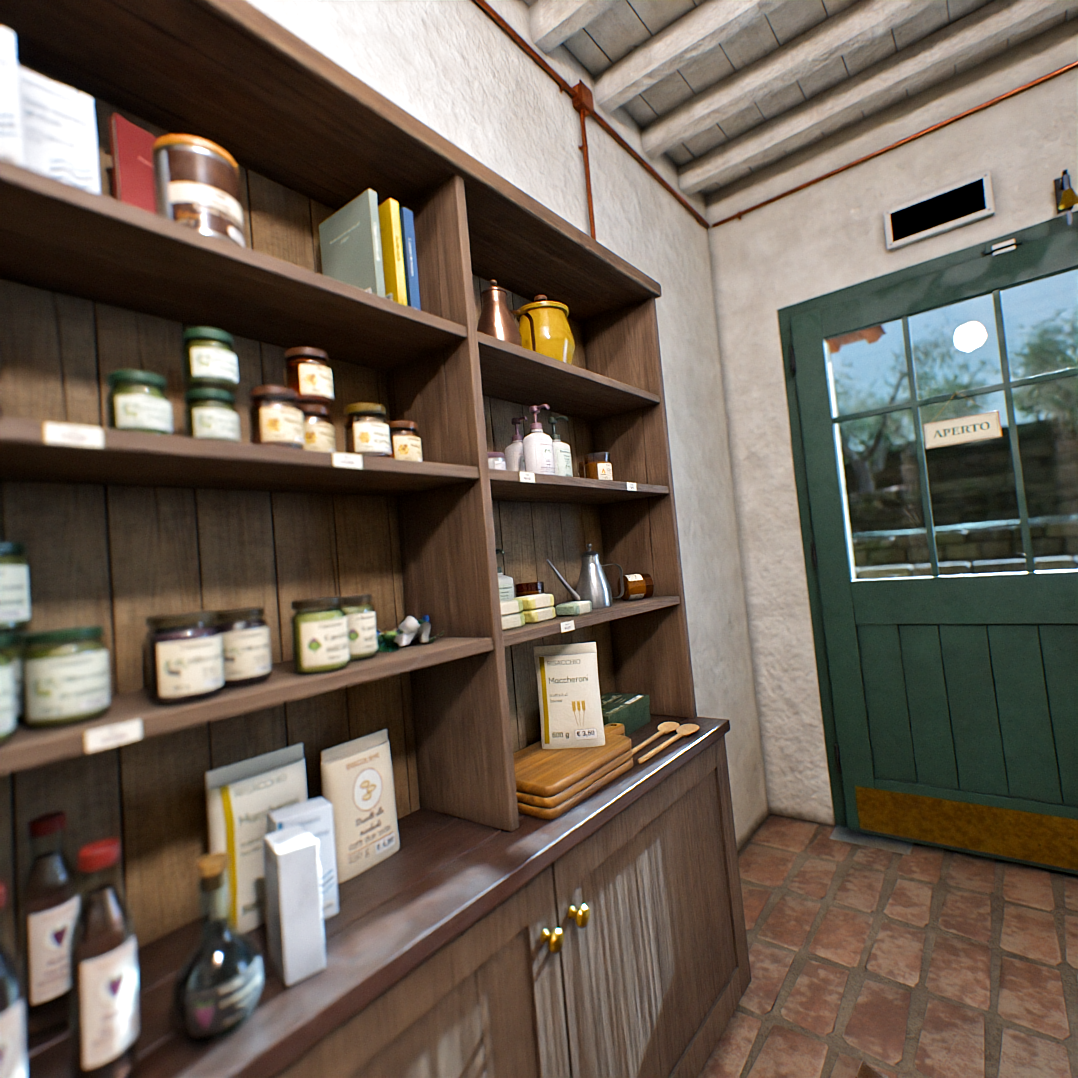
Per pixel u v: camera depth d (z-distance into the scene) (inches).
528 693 59.28
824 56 79.63
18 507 30.45
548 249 55.73
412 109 55.84
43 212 25.95
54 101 27.56
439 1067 32.09
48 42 31.59
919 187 93.48
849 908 79.66
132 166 33.08
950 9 79.30
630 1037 45.85
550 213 51.93
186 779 35.04
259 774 34.53
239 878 32.82
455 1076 32.84
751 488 109.75
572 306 68.61
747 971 62.69
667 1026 50.10
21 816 29.45
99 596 32.66
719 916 59.68
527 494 55.39
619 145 88.31
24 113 26.73
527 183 69.11
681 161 103.60
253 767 34.77
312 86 35.43
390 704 46.47
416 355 46.08
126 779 32.80
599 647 69.97
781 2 70.98
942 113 91.65
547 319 56.44
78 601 31.94
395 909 33.60
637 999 47.09
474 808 43.89
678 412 95.56
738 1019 62.69
